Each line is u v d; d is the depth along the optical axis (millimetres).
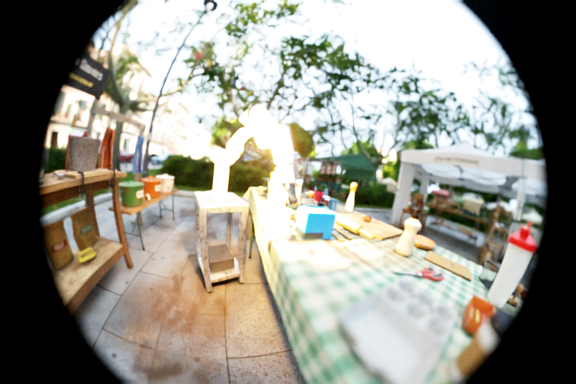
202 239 701
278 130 442
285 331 621
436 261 320
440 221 3281
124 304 314
